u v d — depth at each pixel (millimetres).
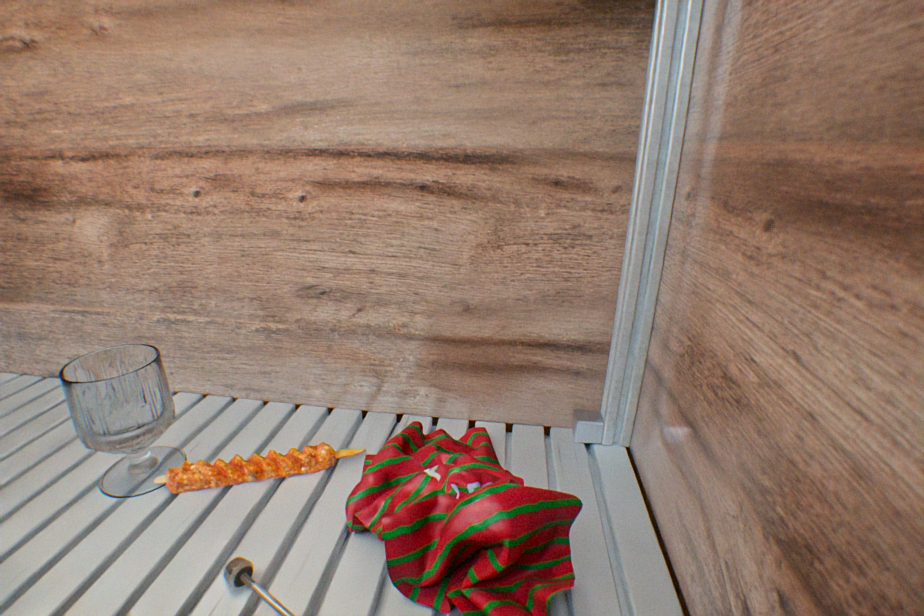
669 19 329
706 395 294
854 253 168
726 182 280
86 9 410
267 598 286
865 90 164
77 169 471
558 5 361
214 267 490
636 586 311
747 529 231
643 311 413
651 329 418
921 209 139
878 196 157
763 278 233
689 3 324
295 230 462
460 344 482
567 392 485
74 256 511
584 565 329
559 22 365
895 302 148
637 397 444
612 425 459
